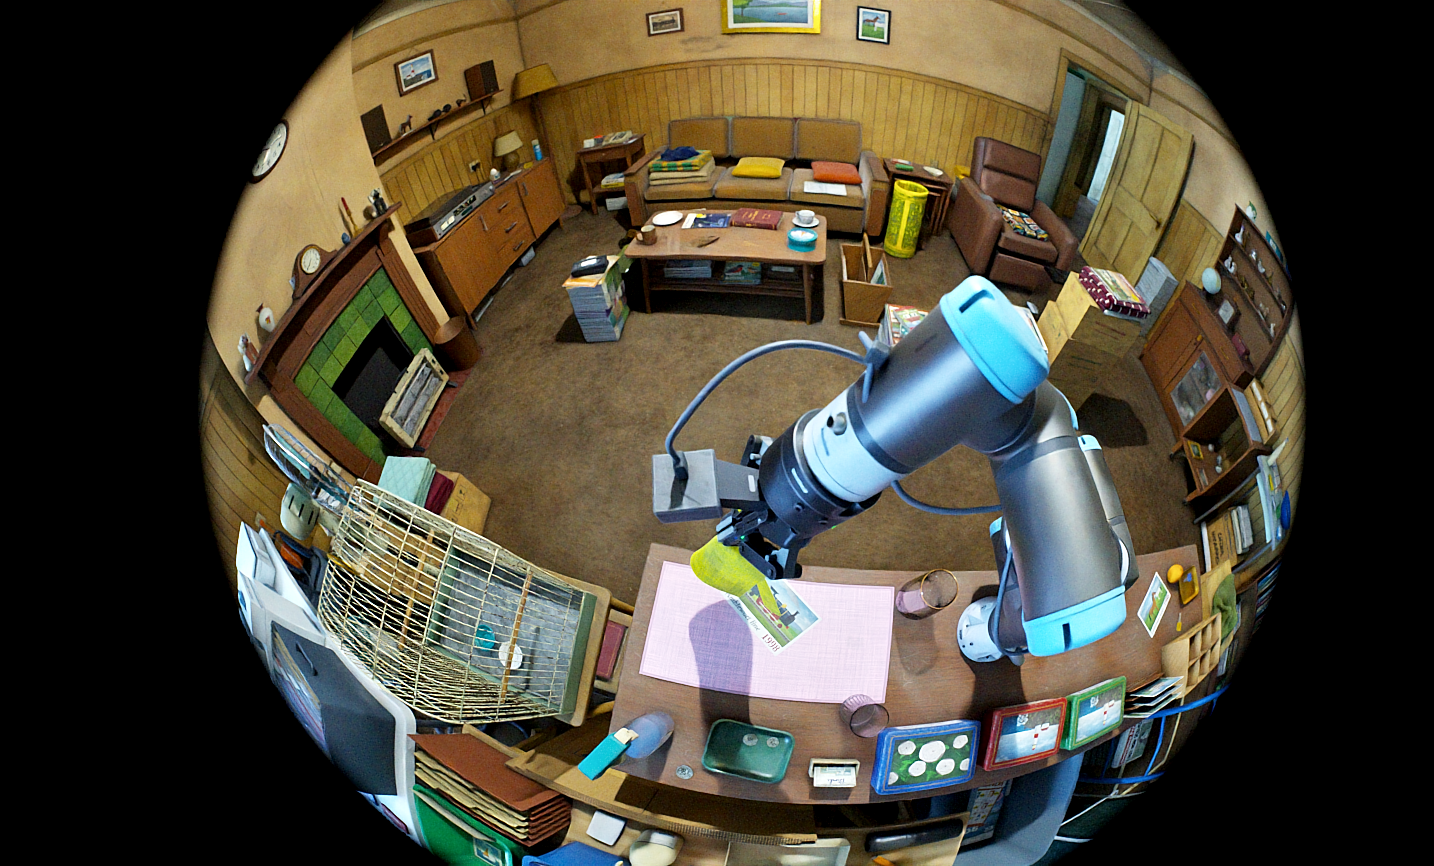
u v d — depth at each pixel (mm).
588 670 607
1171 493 1343
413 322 1771
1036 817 403
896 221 2416
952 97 2168
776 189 2457
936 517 1469
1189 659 293
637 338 2143
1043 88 1766
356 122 790
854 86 2317
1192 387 1592
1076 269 2751
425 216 1777
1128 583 207
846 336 2106
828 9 1774
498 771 421
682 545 1446
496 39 1665
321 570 985
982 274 2537
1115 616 108
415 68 1106
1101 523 139
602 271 1825
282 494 916
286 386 841
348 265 1148
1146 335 2187
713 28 2022
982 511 211
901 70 2093
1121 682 359
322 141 615
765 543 320
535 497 1562
